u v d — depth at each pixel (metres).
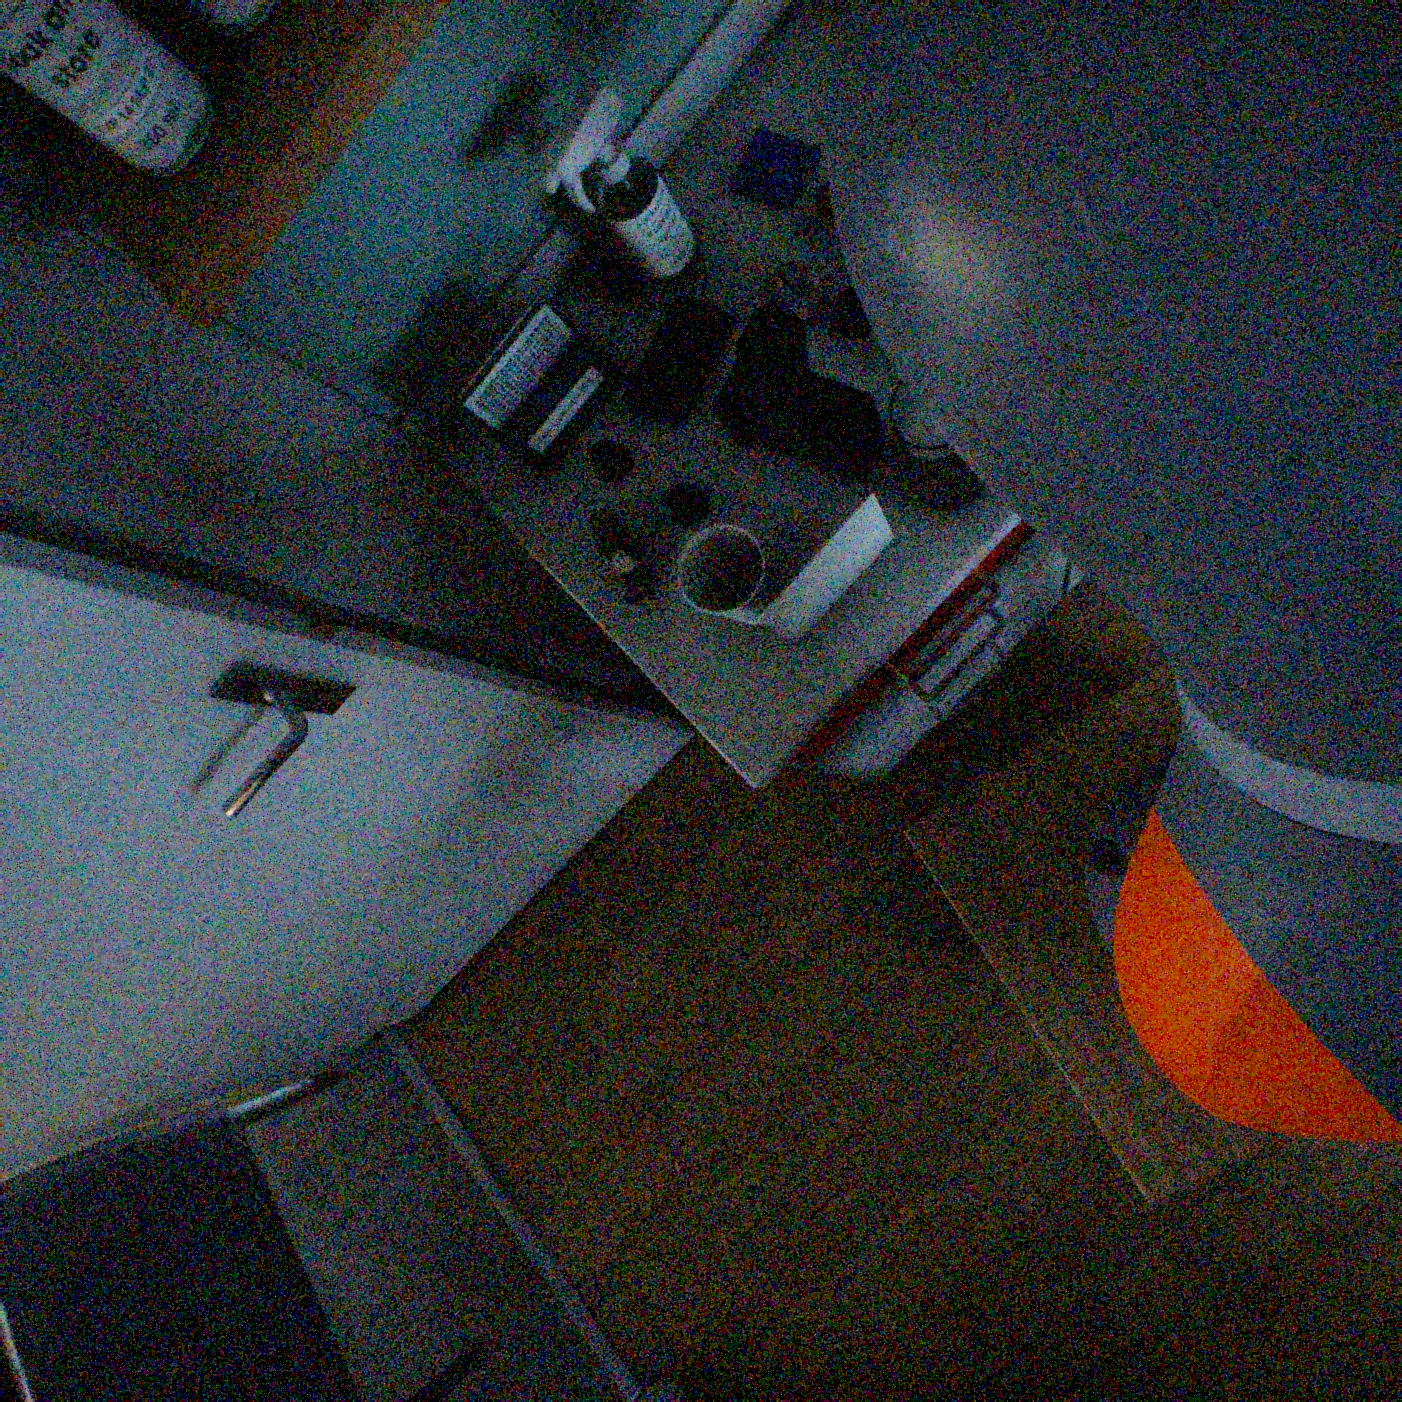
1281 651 0.219
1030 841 0.823
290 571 1.009
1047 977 0.806
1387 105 0.126
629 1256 1.711
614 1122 1.751
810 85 0.892
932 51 0.144
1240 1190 1.390
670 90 0.881
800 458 0.853
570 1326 1.736
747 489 0.868
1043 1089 1.499
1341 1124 0.384
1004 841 0.831
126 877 0.899
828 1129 1.611
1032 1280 1.474
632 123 0.888
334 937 1.343
